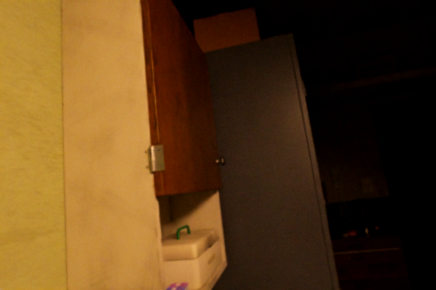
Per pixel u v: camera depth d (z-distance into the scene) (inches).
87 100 20.54
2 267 14.82
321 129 113.99
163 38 22.91
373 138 108.93
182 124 24.35
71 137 20.40
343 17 103.92
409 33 111.32
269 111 38.95
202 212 36.30
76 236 19.14
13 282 15.27
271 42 40.32
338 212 108.08
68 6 22.31
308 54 119.64
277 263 35.88
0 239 14.95
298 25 105.96
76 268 18.80
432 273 97.89
